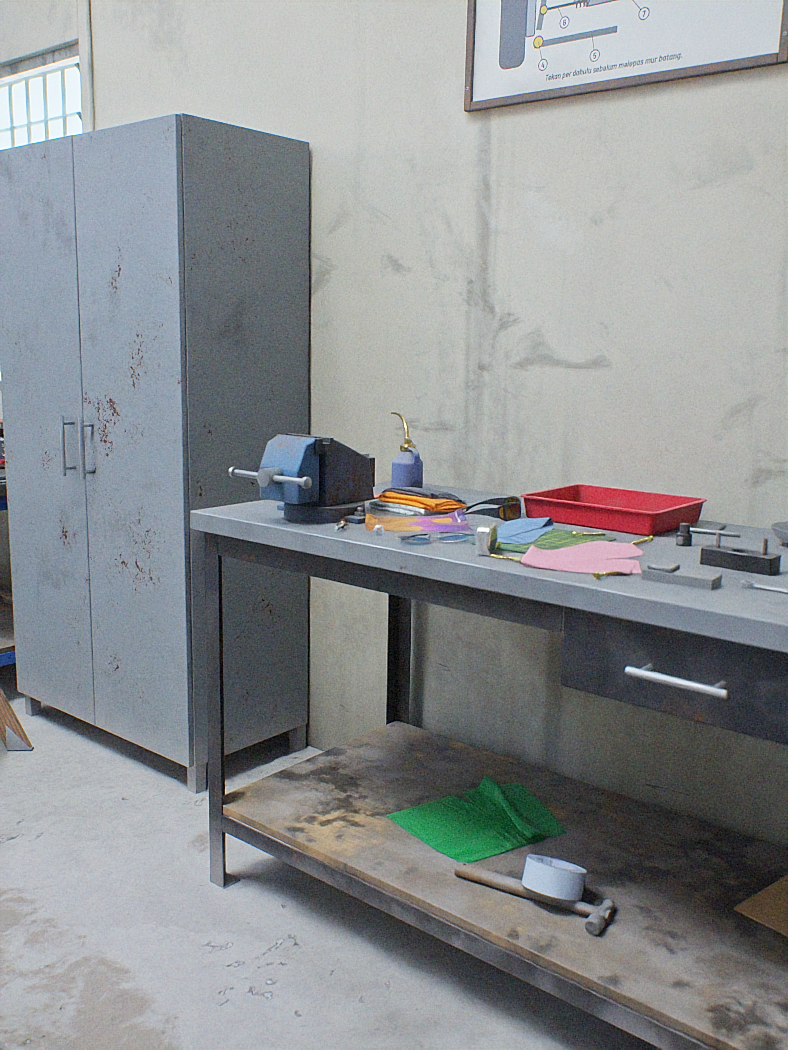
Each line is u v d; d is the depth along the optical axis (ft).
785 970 5.417
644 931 5.755
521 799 7.383
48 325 9.250
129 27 10.280
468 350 8.063
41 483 9.687
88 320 8.827
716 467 6.853
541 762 8.124
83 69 10.873
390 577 5.856
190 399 8.196
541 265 7.530
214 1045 5.696
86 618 9.478
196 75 9.721
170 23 9.867
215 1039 5.745
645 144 6.882
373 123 8.390
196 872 7.540
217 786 7.204
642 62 6.792
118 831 8.144
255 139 8.359
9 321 9.681
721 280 6.664
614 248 7.130
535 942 5.630
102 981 6.244
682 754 7.299
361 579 6.010
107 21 10.499
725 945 5.634
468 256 7.945
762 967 5.440
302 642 9.623
